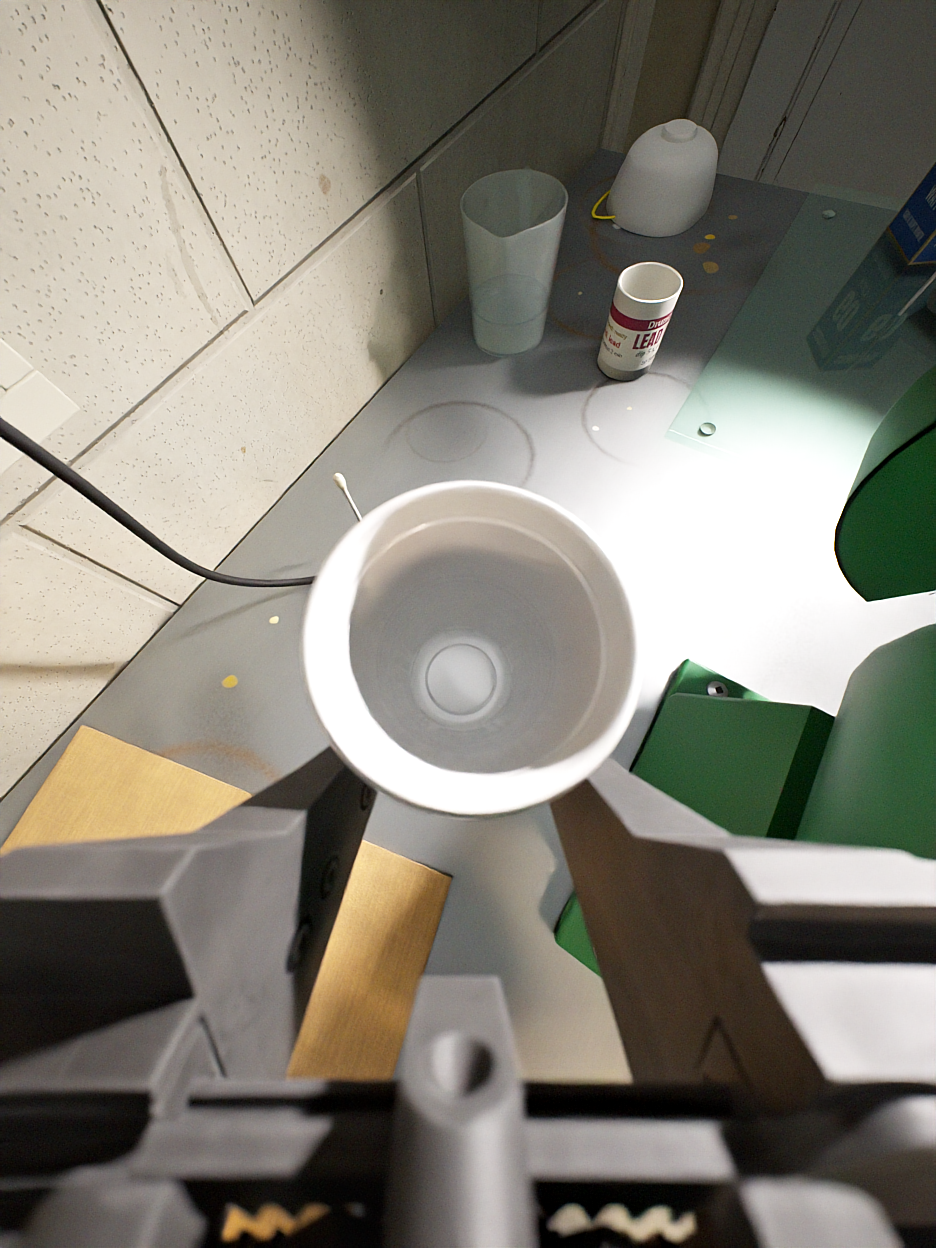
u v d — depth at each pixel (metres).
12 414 0.200
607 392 0.383
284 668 0.305
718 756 0.209
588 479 0.349
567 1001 0.225
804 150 1.005
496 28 0.330
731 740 0.209
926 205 0.381
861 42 0.860
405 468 0.366
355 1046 0.221
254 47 0.213
